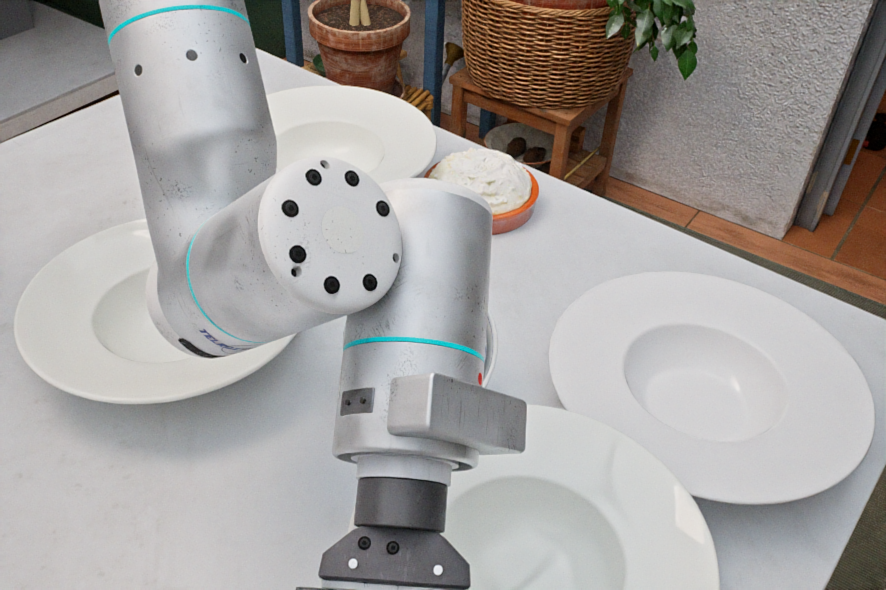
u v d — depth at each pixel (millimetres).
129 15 603
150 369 793
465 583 533
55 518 733
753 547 739
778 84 2217
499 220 1047
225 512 744
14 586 685
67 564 701
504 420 554
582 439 738
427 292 559
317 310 516
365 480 551
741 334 868
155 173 604
